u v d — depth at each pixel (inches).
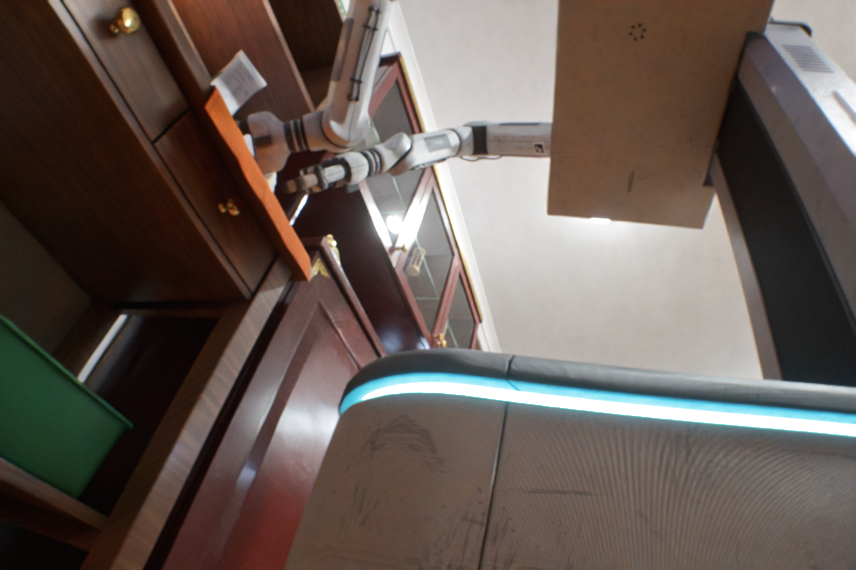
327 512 7.09
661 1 26.51
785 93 22.44
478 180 125.29
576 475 6.56
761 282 23.58
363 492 6.95
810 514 5.71
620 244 129.34
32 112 23.74
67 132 24.27
